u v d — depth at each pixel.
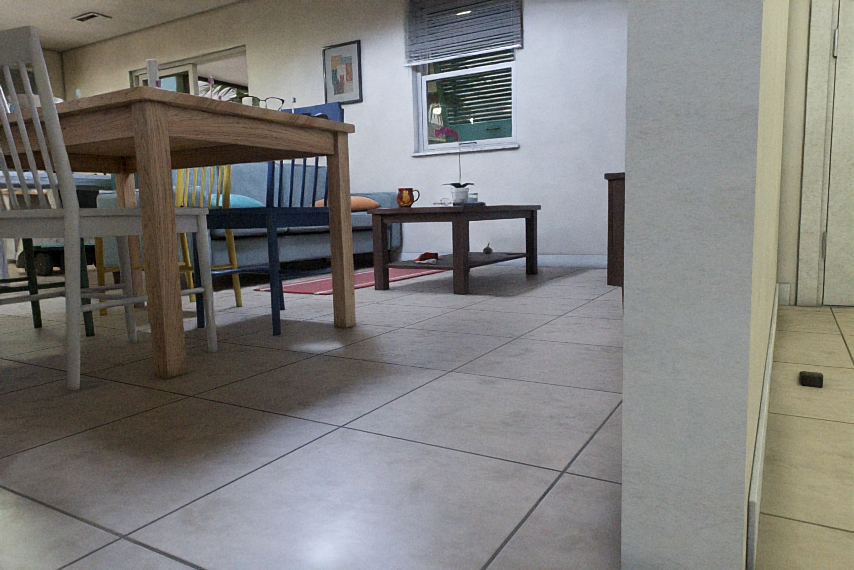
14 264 6.134
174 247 1.585
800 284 2.428
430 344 1.912
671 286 0.613
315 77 5.284
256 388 1.474
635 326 0.636
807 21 2.331
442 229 4.807
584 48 4.080
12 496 0.931
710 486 0.616
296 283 3.650
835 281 2.380
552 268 4.257
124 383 1.553
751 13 0.551
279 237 3.793
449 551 0.745
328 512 0.850
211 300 1.868
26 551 0.774
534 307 2.581
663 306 0.619
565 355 1.722
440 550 0.748
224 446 1.106
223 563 0.733
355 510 0.854
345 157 2.183
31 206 1.581
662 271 0.616
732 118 0.568
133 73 6.613
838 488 0.885
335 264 2.216
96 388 1.514
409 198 3.315
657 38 0.593
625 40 3.941
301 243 3.963
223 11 5.758
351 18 5.019
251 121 1.821
